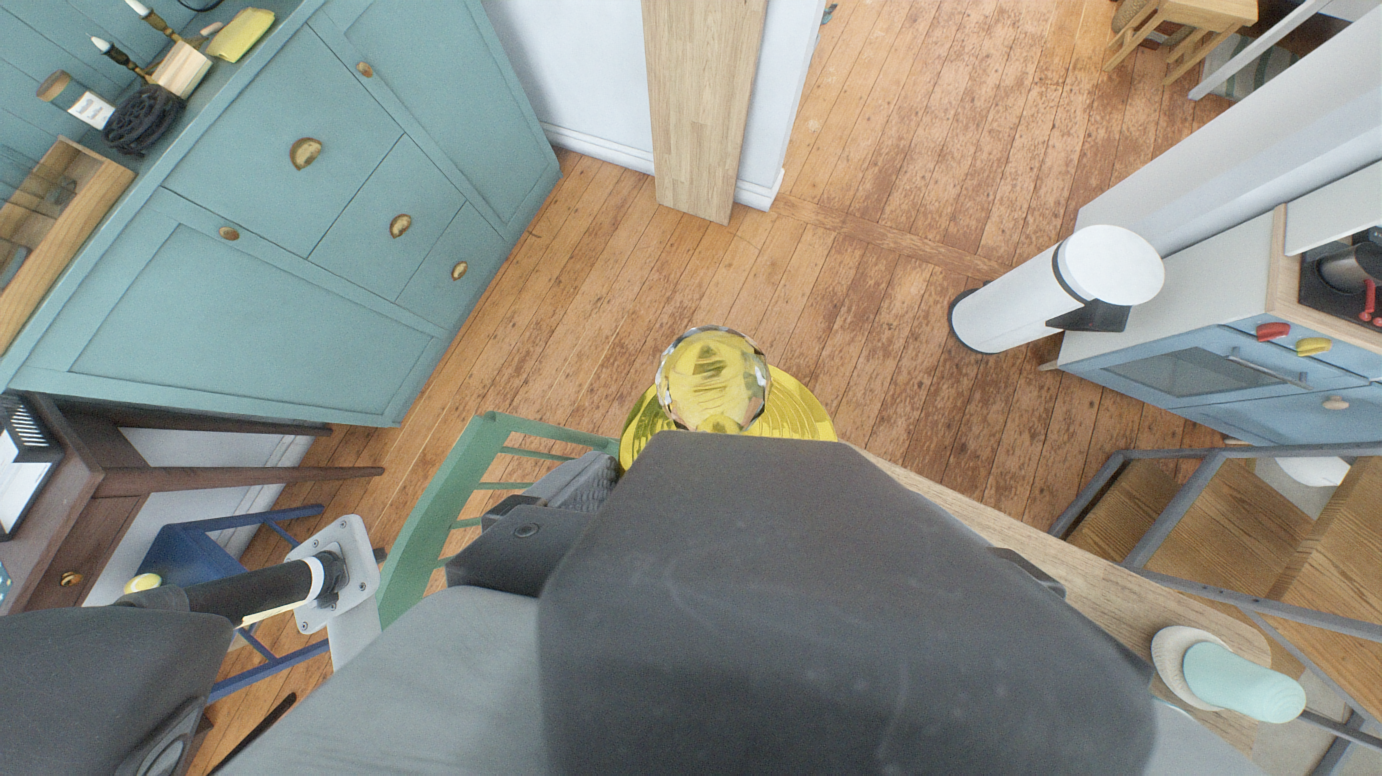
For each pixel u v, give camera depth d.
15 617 0.079
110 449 0.752
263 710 1.183
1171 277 0.841
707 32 0.888
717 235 1.458
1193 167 0.911
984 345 1.148
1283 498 0.771
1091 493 1.022
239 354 0.838
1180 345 0.787
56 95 0.571
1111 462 1.040
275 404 0.952
